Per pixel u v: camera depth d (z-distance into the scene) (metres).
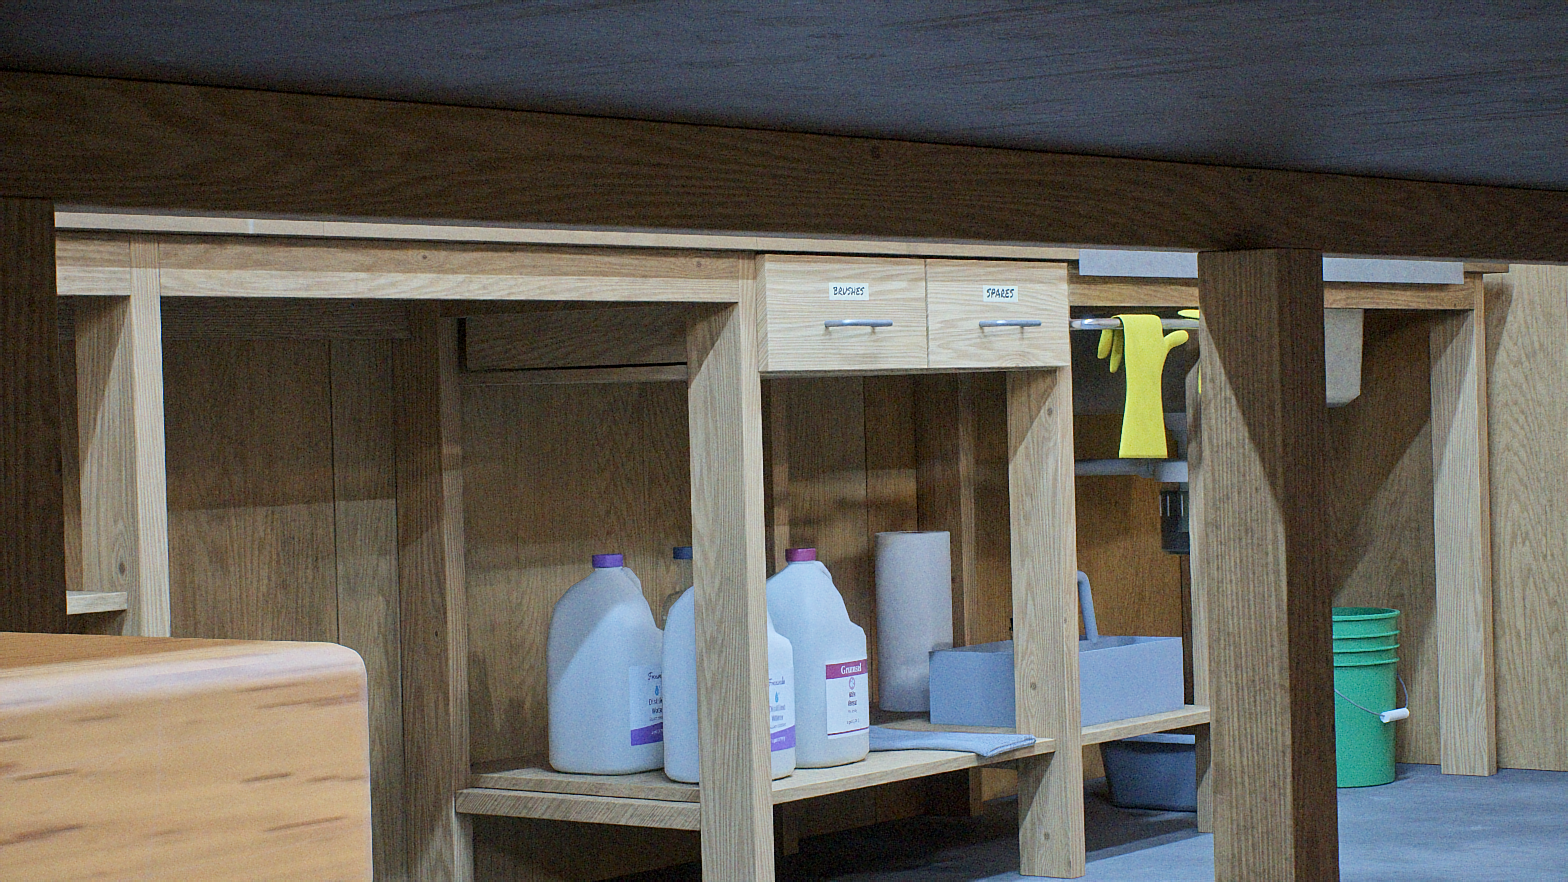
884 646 5.078
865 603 5.244
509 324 4.316
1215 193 2.406
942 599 5.069
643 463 4.810
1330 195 2.547
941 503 5.329
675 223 1.908
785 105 1.826
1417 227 2.664
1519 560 5.736
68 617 3.322
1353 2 1.413
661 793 4.169
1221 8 1.421
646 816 4.138
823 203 2.023
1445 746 5.702
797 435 5.108
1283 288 2.389
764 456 4.919
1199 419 5.024
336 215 1.690
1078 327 4.581
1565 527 5.681
